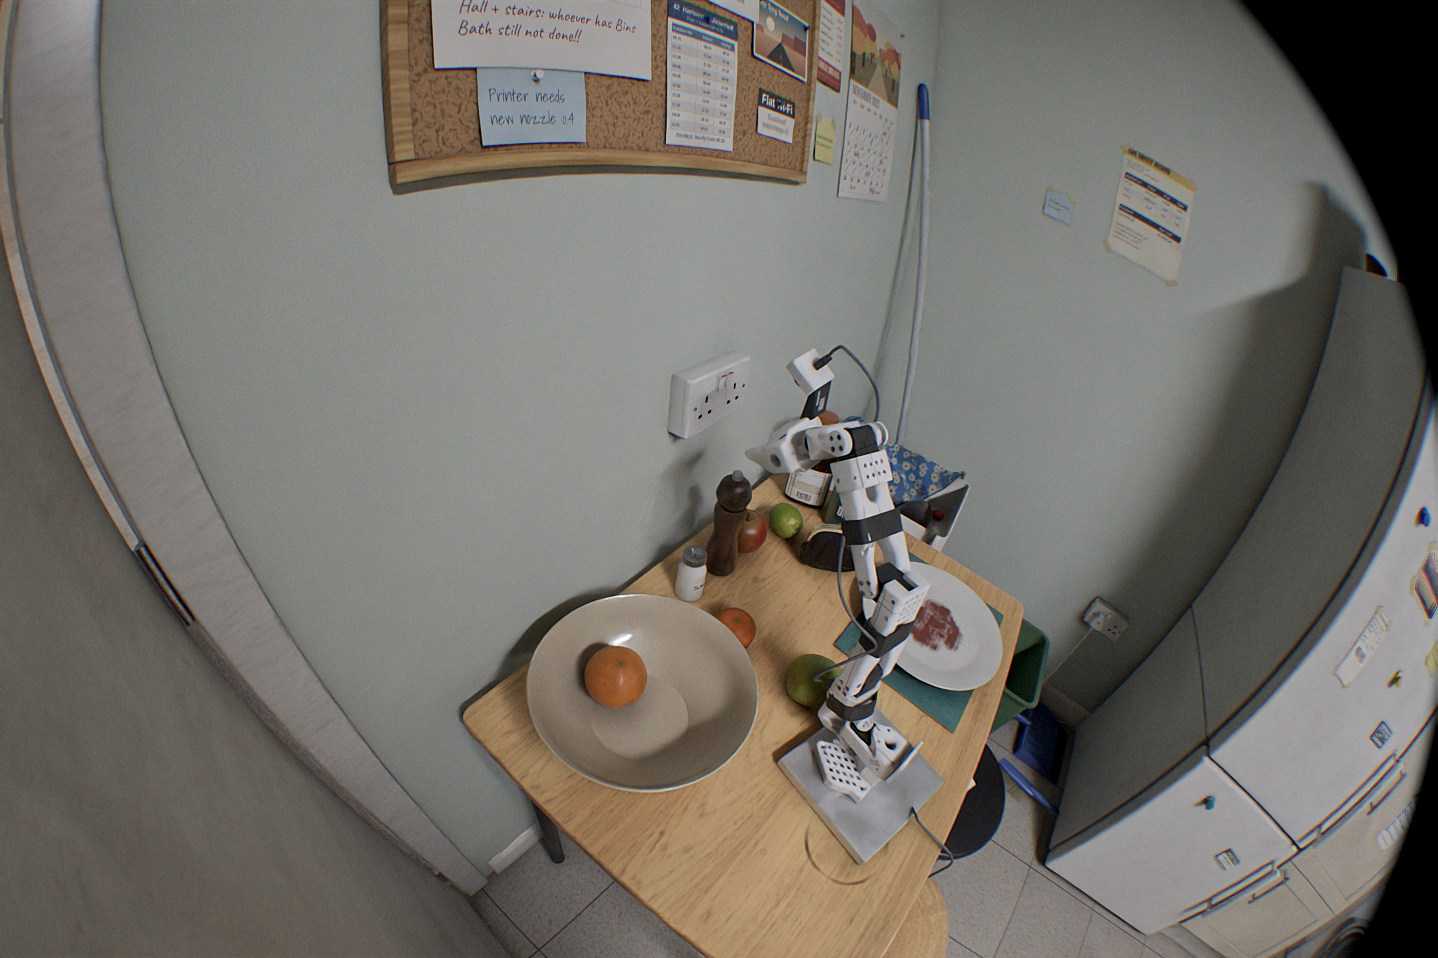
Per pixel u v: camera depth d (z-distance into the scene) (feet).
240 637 1.134
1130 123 1.384
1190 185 1.260
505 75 0.860
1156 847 2.049
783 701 2.070
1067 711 4.234
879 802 1.656
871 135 2.186
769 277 2.216
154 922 0.306
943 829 1.591
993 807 2.452
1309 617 0.922
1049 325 2.984
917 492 3.565
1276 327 1.134
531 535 1.935
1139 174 1.608
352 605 1.452
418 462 1.390
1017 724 4.373
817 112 1.754
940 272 3.500
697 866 1.579
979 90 2.211
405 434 1.310
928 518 3.233
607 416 1.905
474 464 1.552
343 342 1.040
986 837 2.317
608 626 2.145
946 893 3.226
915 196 3.166
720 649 2.024
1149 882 2.114
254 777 0.953
